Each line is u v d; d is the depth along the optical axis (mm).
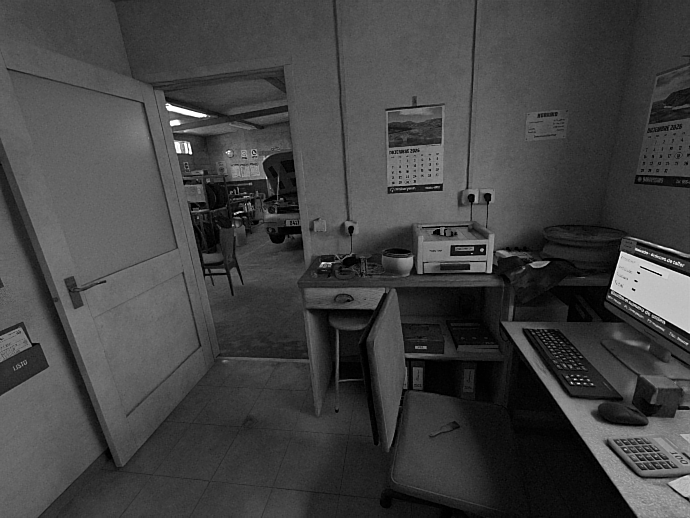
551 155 1677
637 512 630
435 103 1686
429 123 1715
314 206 1963
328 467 1551
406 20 1593
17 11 1314
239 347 2690
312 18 1654
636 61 1460
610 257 1450
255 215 10279
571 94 1581
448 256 1484
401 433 1184
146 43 1820
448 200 1829
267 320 3147
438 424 1203
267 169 5675
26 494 1308
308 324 1683
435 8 1559
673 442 752
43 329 1385
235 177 10288
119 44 1808
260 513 1363
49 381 1404
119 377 1632
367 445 1658
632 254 1140
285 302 3551
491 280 1422
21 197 1210
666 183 1307
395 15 1593
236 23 1716
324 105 1775
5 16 1272
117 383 1619
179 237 2095
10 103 1178
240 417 1911
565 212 1752
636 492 667
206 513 1379
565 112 1605
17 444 1281
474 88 1625
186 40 1782
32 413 1336
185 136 9063
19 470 1285
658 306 1022
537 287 1382
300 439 1724
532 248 1838
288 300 3601
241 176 10247
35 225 1251
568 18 1492
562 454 1532
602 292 1682
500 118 1661
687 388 940
